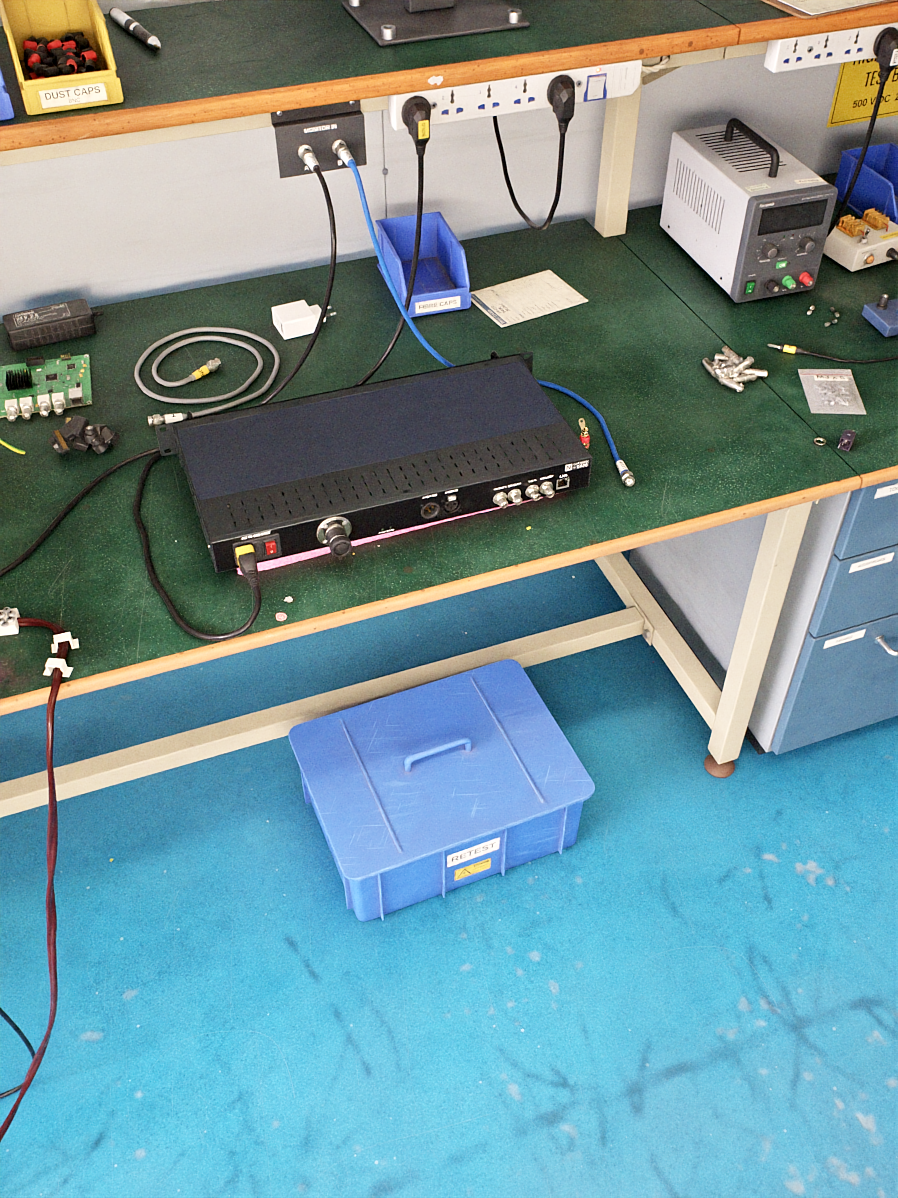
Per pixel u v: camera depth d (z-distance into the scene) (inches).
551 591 87.58
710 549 74.22
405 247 67.52
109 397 58.24
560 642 77.35
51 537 50.54
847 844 71.34
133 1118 59.46
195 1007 63.78
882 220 67.38
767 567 62.08
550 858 70.64
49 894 47.80
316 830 72.12
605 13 55.09
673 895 68.79
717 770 74.91
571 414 57.14
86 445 54.69
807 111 75.29
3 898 68.69
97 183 62.07
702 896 68.74
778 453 54.84
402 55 51.10
